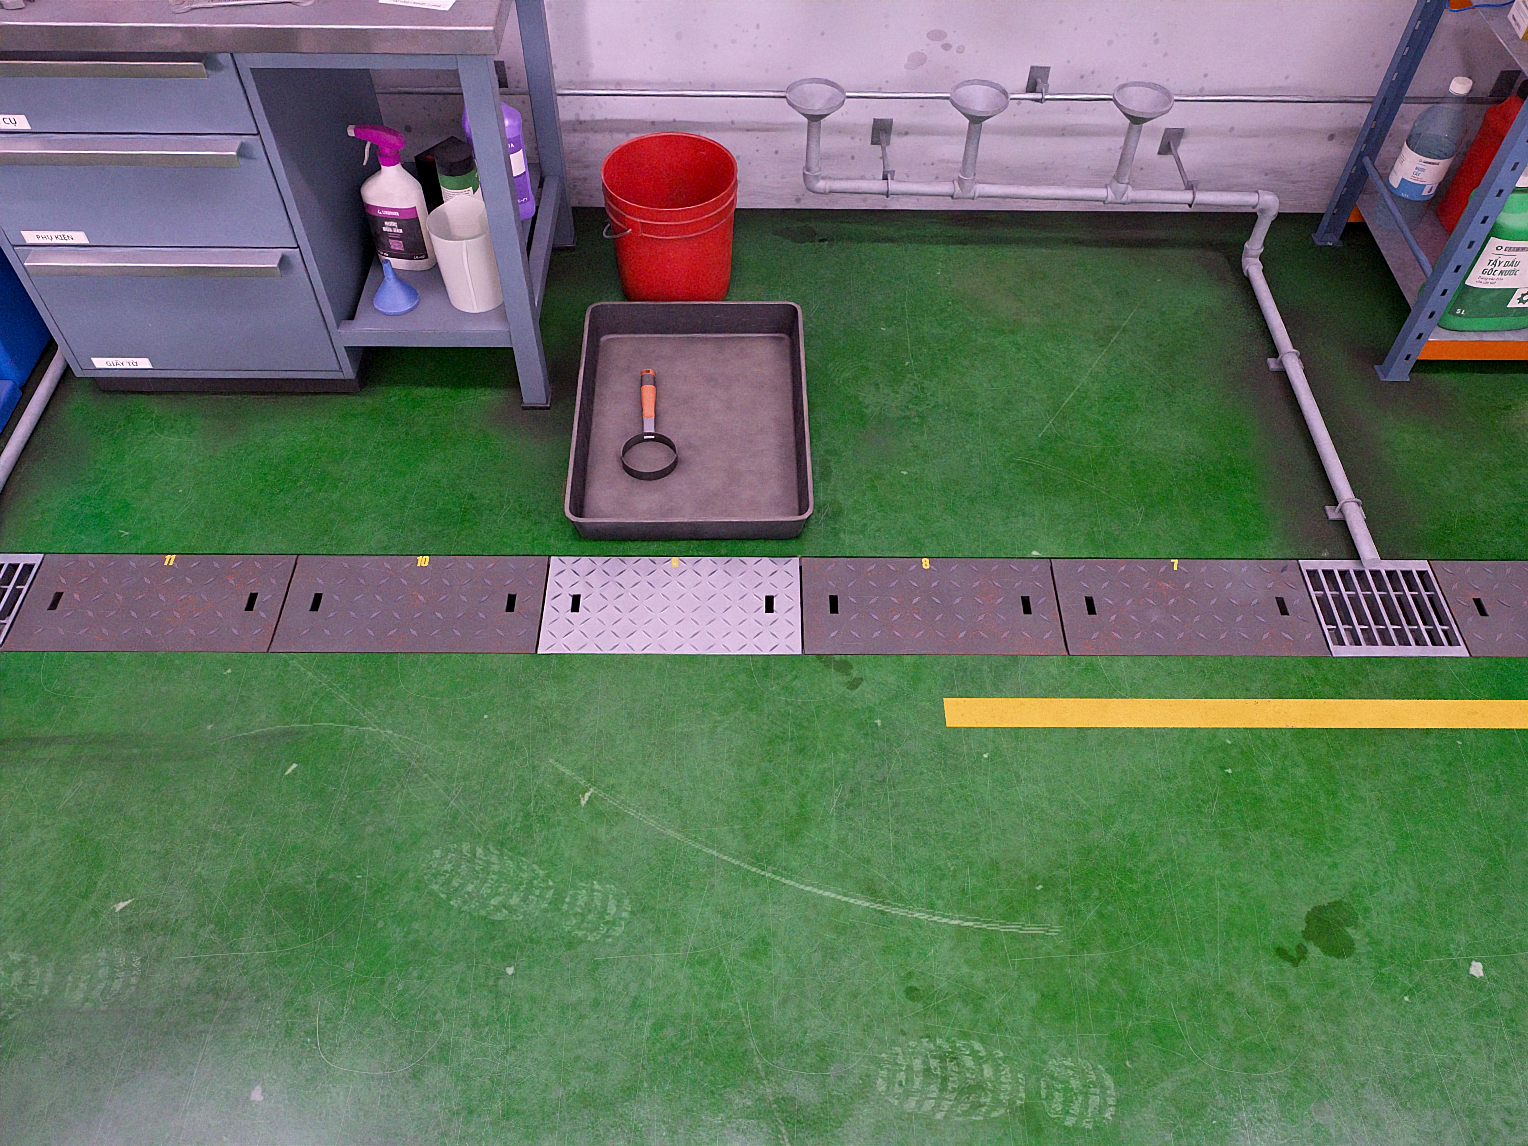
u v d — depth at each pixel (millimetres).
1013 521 2058
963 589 1966
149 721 1790
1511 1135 1453
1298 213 2624
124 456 2128
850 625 1917
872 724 1802
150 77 1685
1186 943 1597
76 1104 1455
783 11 2277
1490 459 2165
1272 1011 1542
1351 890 1647
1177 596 1962
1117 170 2316
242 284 2005
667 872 1651
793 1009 1536
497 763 1753
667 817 1703
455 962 1569
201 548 1999
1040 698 1835
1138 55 2347
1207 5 2271
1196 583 1980
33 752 1755
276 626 2103
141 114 1765
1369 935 1607
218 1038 1505
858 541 2026
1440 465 2154
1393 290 2464
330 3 1643
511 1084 1475
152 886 1629
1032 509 2076
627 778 1741
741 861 1662
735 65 2360
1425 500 2101
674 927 1602
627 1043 1508
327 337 2094
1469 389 2280
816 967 1571
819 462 2140
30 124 1777
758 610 1934
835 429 2192
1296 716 1820
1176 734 1798
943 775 1750
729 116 2445
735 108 2431
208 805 1705
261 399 2222
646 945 1586
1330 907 1631
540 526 2038
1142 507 2082
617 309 2305
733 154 2512
